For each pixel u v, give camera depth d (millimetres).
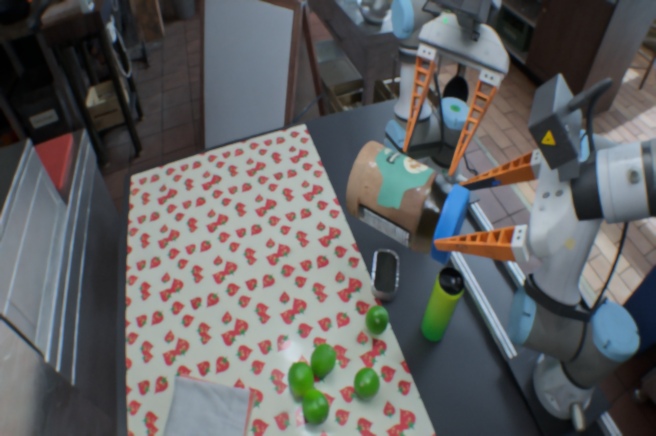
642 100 2900
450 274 670
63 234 792
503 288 824
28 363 531
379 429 646
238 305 806
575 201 319
